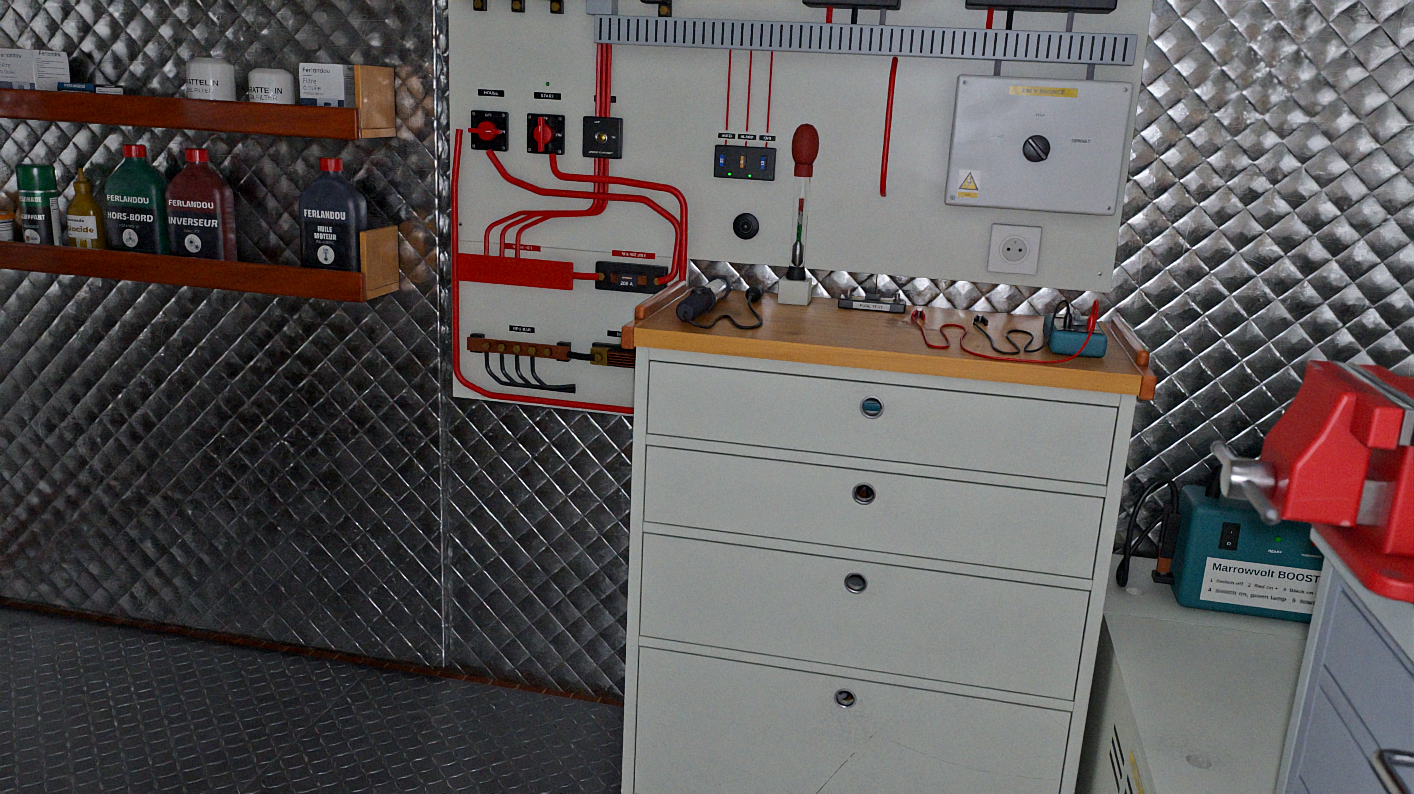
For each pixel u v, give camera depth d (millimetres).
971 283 1839
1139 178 1743
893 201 1818
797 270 1809
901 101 1777
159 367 2198
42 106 1956
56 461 2310
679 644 1693
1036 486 1514
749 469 1598
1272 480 773
